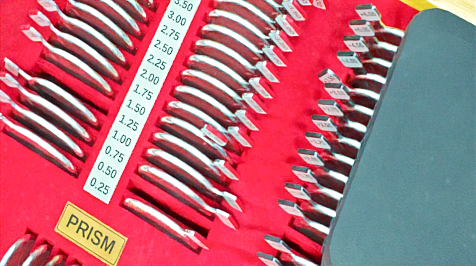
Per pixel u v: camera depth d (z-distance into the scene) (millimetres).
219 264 327
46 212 336
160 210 335
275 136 342
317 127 342
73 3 349
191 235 311
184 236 321
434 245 274
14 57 356
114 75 347
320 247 328
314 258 339
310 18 356
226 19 358
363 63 342
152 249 330
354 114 344
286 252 313
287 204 312
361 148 289
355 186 282
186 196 342
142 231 332
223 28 340
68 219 334
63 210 336
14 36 359
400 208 278
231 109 356
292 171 337
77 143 344
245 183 336
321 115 322
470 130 285
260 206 334
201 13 359
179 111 350
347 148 340
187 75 341
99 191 337
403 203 278
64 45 363
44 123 330
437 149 283
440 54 293
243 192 335
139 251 330
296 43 353
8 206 337
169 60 352
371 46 342
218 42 360
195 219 334
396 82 292
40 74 363
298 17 342
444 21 298
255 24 359
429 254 273
